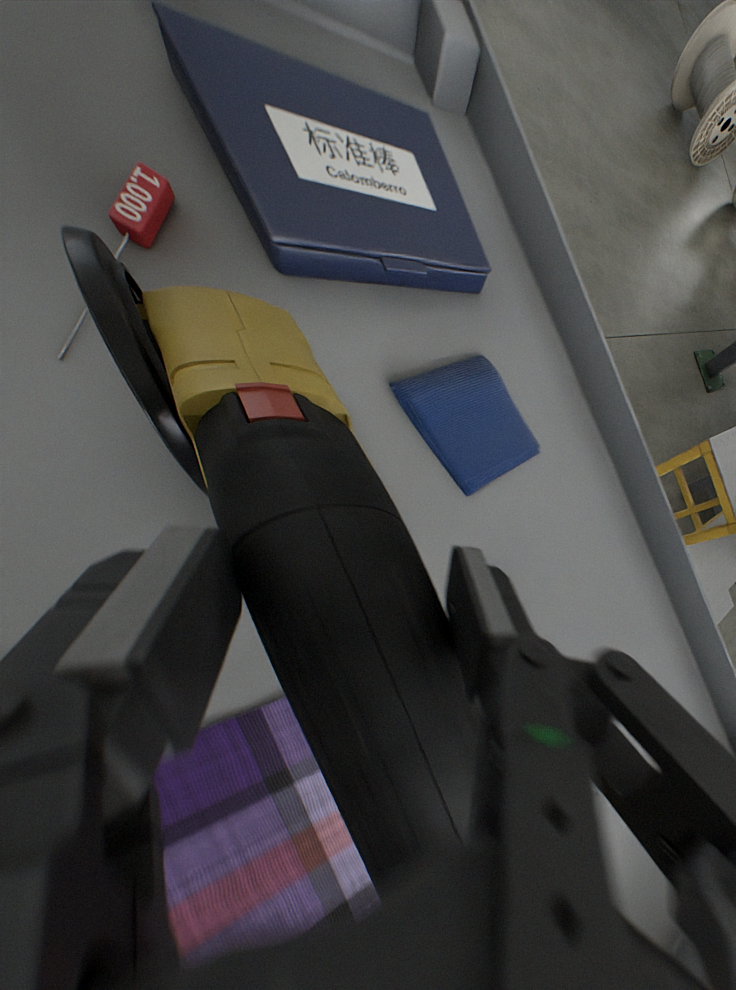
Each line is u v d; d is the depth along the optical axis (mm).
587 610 270
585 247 1385
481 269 218
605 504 292
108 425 135
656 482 277
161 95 152
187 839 136
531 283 266
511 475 240
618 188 1549
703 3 2276
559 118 1363
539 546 249
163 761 134
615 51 1631
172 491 143
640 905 275
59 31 136
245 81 154
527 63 1287
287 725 157
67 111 136
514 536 237
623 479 299
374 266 187
